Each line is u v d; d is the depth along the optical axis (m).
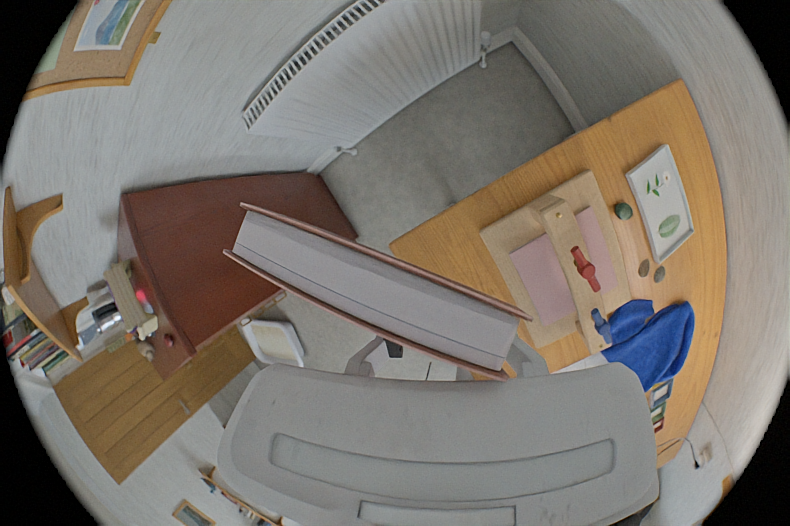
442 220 0.428
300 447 0.075
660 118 0.240
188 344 0.393
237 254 0.115
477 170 1.070
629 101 0.429
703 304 0.283
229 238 0.635
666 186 0.273
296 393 0.097
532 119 0.923
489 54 0.873
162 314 0.380
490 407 0.083
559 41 0.541
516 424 0.074
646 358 0.336
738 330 0.176
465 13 0.453
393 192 1.211
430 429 0.079
